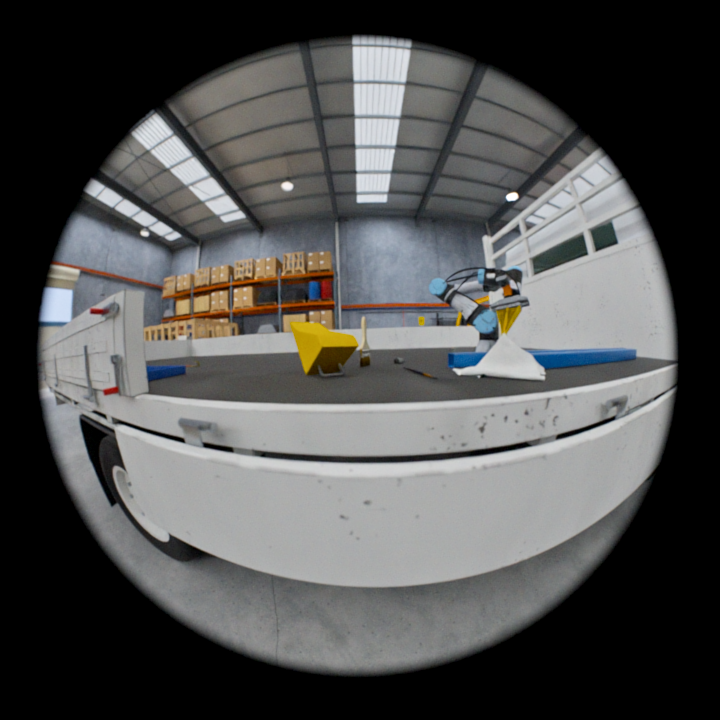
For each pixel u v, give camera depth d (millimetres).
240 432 283
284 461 226
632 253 442
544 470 184
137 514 522
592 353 457
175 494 226
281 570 218
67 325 317
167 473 225
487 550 193
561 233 1059
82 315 298
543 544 186
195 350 2412
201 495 220
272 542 215
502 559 192
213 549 228
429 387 378
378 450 269
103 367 296
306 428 274
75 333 307
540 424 249
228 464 212
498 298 1986
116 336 283
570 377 344
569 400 241
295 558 214
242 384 460
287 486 207
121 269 6257
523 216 1336
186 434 244
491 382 381
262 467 211
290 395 355
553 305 1210
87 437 481
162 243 8796
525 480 186
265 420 278
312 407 286
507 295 537
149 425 303
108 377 292
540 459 184
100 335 290
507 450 546
